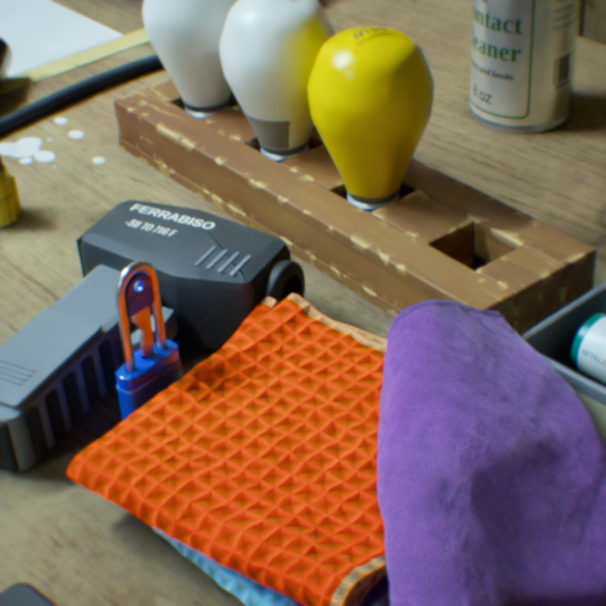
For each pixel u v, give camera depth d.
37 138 0.776
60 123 0.792
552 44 0.724
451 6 0.915
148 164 0.743
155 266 0.578
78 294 0.577
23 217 0.700
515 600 0.431
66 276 0.650
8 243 0.679
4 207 0.685
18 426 0.515
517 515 0.453
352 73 0.588
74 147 0.765
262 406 0.509
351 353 0.535
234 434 0.496
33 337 0.550
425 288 0.579
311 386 0.518
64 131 0.783
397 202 0.635
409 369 0.478
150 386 0.530
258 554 0.442
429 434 0.456
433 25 0.889
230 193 0.682
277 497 0.466
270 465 0.481
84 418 0.557
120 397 0.531
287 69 0.638
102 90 0.828
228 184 0.680
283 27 0.633
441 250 0.611
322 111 0.602
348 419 0.500
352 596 0.427
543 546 0.453
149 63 0.843
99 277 0.587
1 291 0.642
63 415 0.539
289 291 0.596
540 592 0.441
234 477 0.476
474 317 0.517
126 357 0.522
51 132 0.783
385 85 0.588
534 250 0.594
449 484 0.443
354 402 0.509
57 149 0.764
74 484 0.523
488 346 0.503
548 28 0.717
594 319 0.548
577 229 0.663
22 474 0.529
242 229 0.595
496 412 0.473
